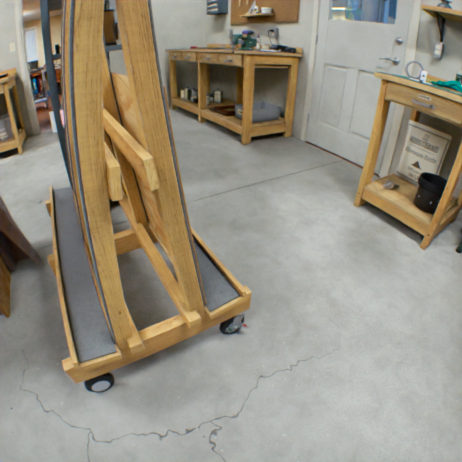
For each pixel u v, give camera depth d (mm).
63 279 863
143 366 881
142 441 667
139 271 1263
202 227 1557
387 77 1258
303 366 896
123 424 705
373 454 616
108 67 786
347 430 695
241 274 1269
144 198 1058
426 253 1389
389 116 1941
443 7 1121
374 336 982
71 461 574
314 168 2263
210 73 3968
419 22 1422
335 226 1590
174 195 570
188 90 3591
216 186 1953
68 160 1311
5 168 2295
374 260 1348
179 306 810
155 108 457
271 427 722
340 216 1679
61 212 1206
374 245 1449
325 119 2514
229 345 969
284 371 882
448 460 531
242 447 671
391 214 1566
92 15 323
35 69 4050
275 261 1343
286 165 2288
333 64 2206
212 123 3291
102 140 435
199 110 3221
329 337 991
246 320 1062
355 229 1569
